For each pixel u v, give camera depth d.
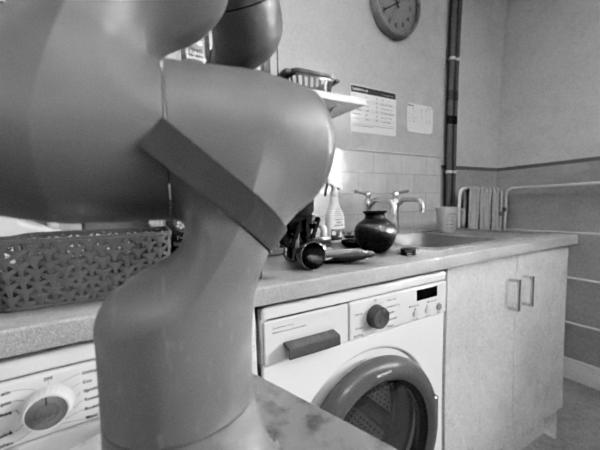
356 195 1.494
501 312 1.087
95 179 0.171
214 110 0.183
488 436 1.097
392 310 0.808
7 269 0.489
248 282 0.214
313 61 1.337
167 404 0.187
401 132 1.626
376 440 0.376
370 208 1.413
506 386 1.137
